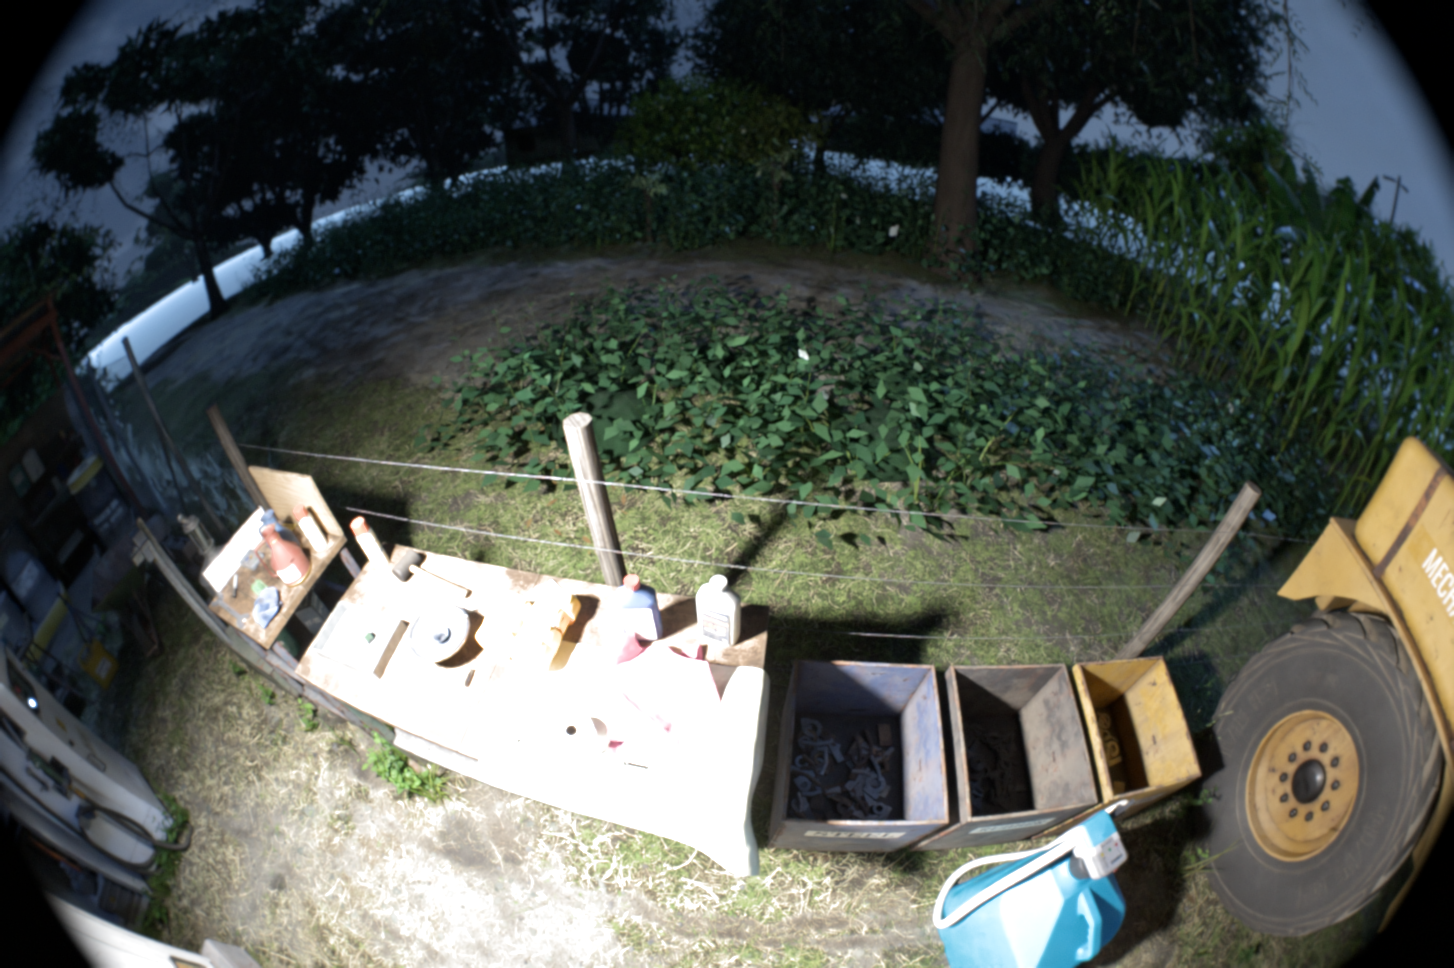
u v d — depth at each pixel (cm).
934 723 129.6
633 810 91.0
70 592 162.3
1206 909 74.6
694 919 123.0
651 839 147.7
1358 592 56.8
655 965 108.0
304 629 158.7
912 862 135.3
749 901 128.6
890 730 164.1
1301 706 74.6
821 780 150.3
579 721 102.2
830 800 144.0
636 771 97.3
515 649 111.0
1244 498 101.6
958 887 118.2
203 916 59.6
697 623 131.3
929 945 107.4
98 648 121.1
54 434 163.2
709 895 130.6
